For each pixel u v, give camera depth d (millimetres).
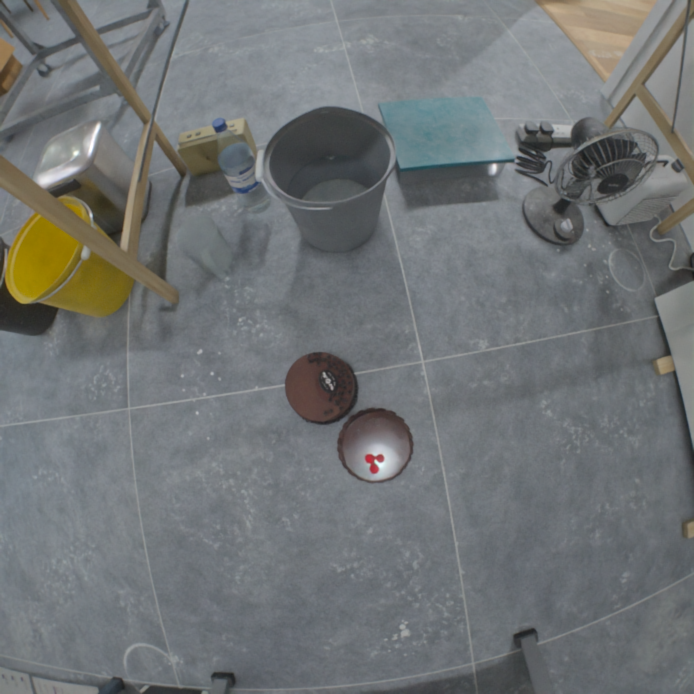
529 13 1210
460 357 809
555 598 661
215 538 715
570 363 800
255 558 704
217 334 833
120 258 606
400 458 718
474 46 1113
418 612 668
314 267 870
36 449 761
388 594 681
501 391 788
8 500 721
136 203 674
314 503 735
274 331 832
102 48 502
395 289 852
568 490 726
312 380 710
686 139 778
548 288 848
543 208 873
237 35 1167
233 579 690
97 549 698
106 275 744
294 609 673
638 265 865
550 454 749
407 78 1051
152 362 818
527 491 730
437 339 820
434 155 848
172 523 722
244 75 1081
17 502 721
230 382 804
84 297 712
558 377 792
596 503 714
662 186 687
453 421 774
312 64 1083
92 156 656
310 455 762
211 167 937
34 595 653
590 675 596
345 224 725
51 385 807
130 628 647
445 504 730
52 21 1431
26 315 746
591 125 615
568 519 708
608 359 800
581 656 614
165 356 822
